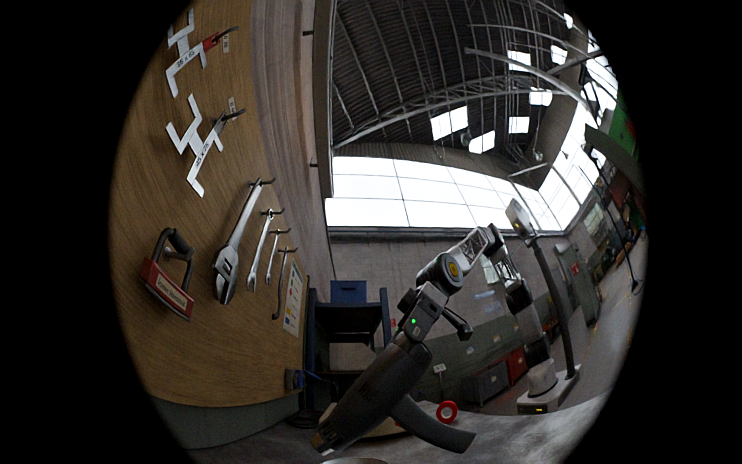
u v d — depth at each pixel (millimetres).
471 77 6043
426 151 7800
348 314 1305
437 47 4911
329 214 4685
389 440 304
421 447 233
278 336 500
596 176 3176
